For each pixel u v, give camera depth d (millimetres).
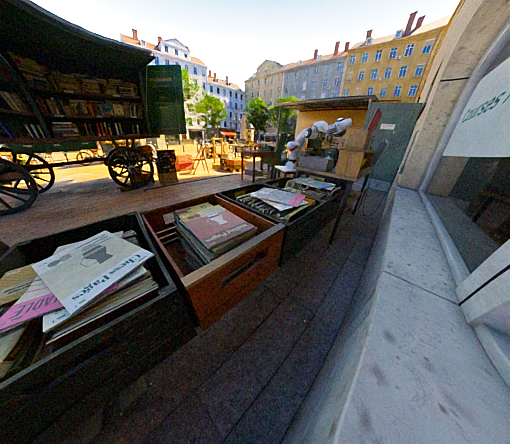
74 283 286
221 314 525
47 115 1717
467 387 217
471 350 262
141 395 519
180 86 2678
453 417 190
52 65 1727
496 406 203
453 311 342
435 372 234
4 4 1021
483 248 606
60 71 1677
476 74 964
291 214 684
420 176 1521
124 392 508
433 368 240
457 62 1069
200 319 443
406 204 1131
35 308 231
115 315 281
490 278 305
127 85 2270
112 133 2432
